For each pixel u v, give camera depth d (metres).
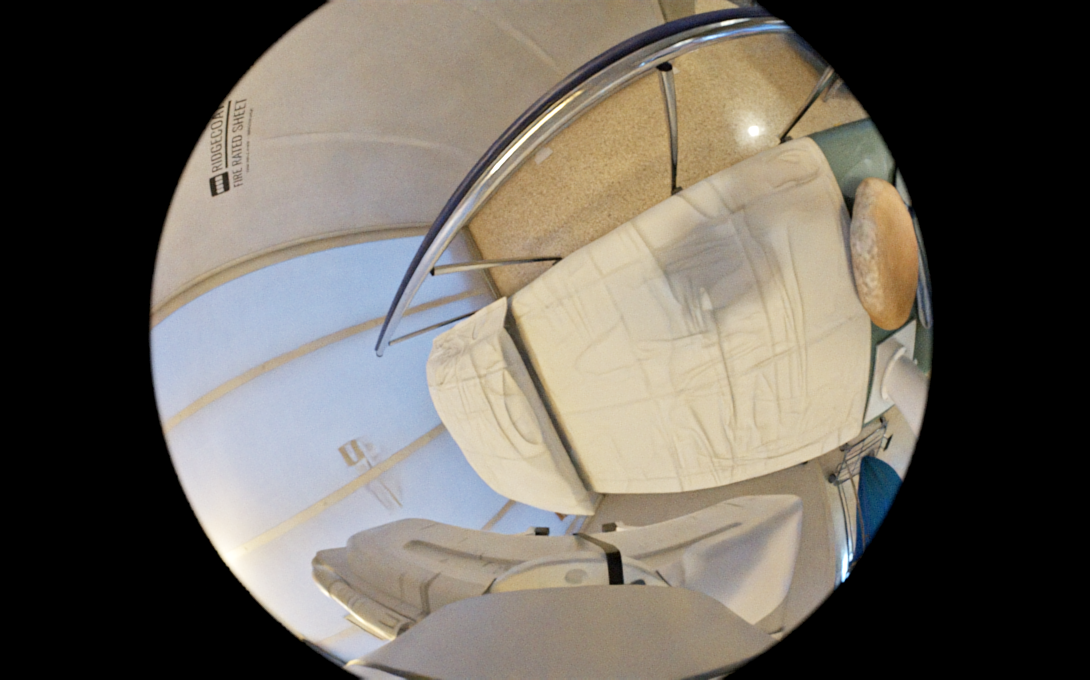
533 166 1.099
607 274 0.378
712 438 0.342
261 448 0.291
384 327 0.424
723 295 0.278
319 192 0.495
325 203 0.567
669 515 1.040
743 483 0.865
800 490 0.455
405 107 0.426
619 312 0.389
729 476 0.328
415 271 0.281
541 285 0.460
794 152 0.110
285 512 0.246
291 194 0.382
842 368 0.142
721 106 0.445
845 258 0.108
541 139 0.142
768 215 0.191
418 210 1.060
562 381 0.512
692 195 0.255
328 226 0.689
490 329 0.508
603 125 0.810
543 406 0.531
